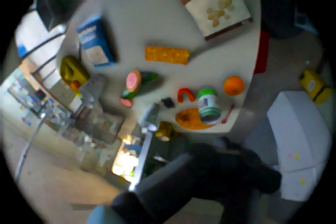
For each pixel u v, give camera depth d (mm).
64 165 2575
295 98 584
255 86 908
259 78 807
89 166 4537
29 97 1729
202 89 286
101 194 2160
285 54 455
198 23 138
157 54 225
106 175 4078
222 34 144
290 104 596
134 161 13552
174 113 459
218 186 60
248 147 1805
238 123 1627
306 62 321
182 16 148
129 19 165
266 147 1079
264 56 328
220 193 69
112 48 237
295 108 535
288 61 481
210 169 55
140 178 1291
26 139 1415
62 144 3265
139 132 606
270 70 673
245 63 191
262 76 772
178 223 1566
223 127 474
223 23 119
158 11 146
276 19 197
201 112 243
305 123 383
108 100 497
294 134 491
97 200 1668
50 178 1122
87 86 274
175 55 218
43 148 2184
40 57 1037
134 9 144
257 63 378
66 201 844
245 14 91
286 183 382
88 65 304
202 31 151
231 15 101
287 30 197
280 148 696
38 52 900
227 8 92
